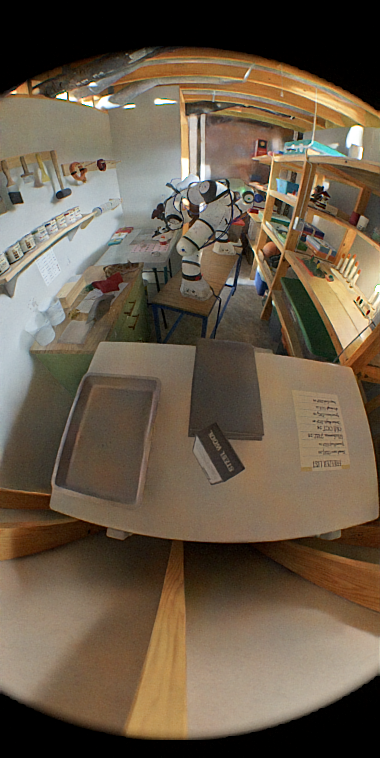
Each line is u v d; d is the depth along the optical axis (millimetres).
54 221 614
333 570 258
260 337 1816
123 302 955
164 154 940
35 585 215
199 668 91
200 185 621
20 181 384
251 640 143
